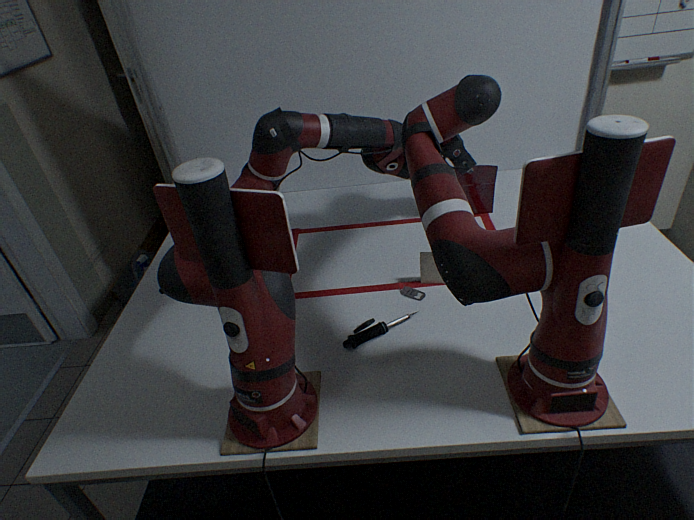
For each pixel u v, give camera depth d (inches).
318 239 67.13
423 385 44.03
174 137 74.89
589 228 30.57
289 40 66.82
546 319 36.92
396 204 73.15
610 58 67.34
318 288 57.80
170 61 68.29
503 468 56.49
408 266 59.57
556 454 57.26
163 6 64.21
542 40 67.26
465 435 39.35
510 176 76.81
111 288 106.62
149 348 52.15
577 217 30.91
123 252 113.84
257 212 30.45
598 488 53.50
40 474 40.66
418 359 46.71
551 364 37.24
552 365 37.21
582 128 74.86
